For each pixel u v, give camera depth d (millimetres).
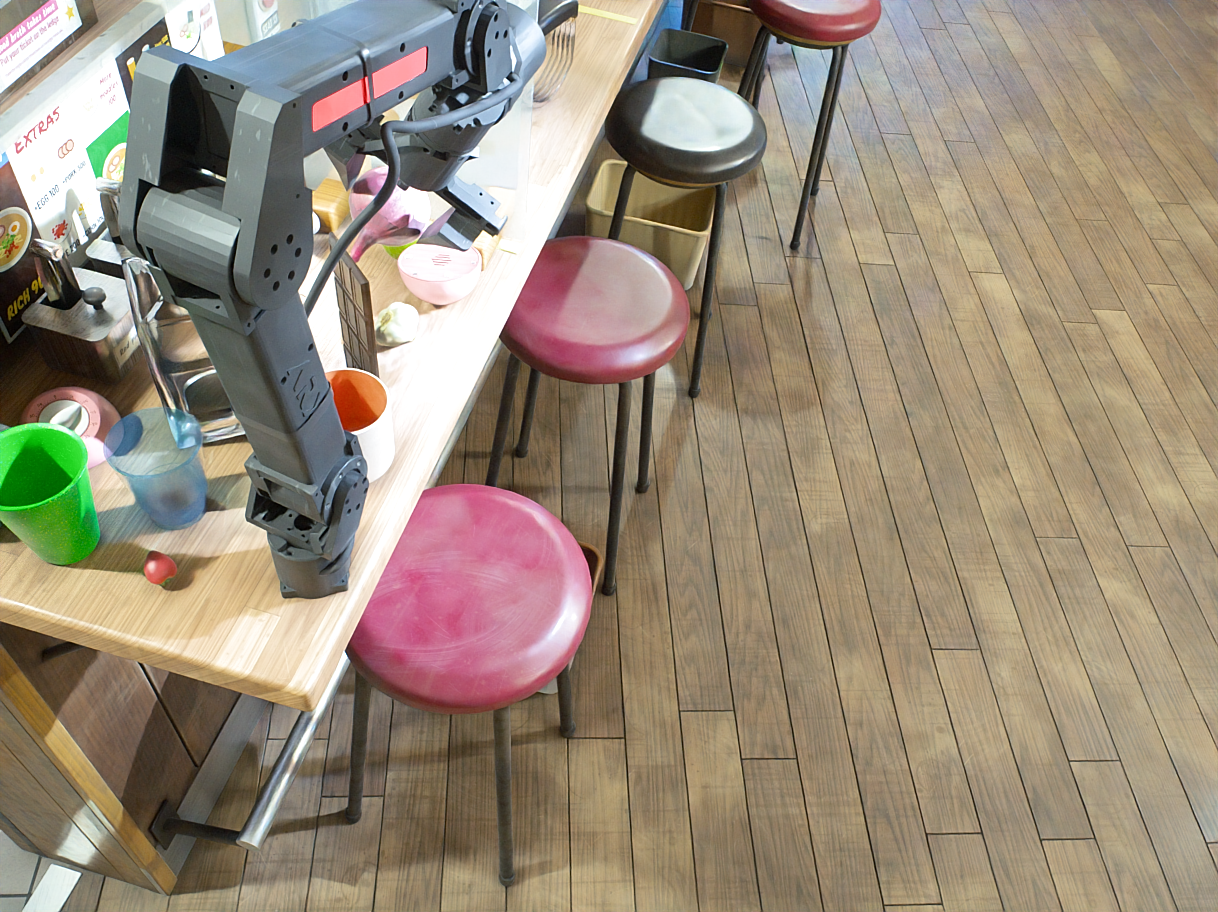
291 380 639
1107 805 1751
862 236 2714
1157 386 2460
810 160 2464
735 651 1863
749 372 2335
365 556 860
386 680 1113
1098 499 2203
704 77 2658
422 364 1010
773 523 2063
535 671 1136
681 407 2241
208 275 533
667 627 1880
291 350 624
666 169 1806
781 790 1703
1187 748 1839
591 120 1321
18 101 884
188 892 1502
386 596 1163
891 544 2062
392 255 1079
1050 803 1742
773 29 2254
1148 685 1915
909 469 2198
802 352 2398
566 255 1584
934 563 2043
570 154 1267
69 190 951
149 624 798
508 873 1527
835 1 2242
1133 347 2544
